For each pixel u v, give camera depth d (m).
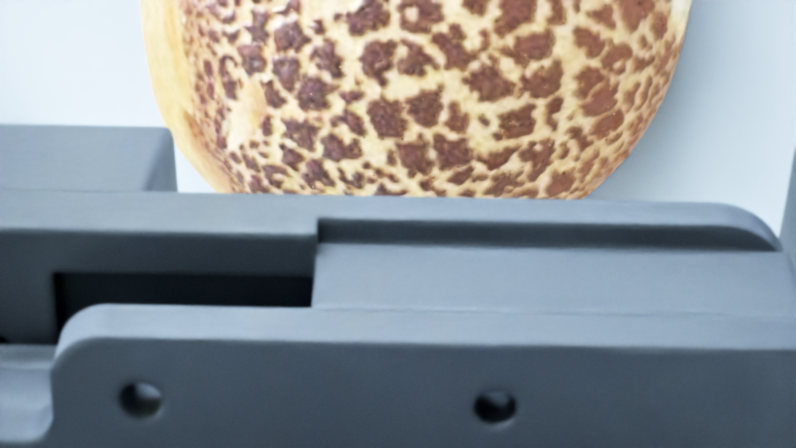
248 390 0.119
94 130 0.141
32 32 0.494
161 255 0.128
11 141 0.139
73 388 0.119
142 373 0.119
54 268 0.129
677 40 0.405
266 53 0.391
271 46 0.390
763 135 0.423
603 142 0.402
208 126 0.408
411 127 0.386
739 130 0.425
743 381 0.119
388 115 0.386
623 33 0.389
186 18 0.402
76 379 0.119
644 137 0.433
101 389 0.119
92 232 0.127
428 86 0.383
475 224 0.129
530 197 0.401
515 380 0.119
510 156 0.391
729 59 0.425
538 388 0.119
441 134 0.386
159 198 0.131
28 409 0.124
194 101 0.408
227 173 0.413
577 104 0.390
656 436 0.120
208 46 0.398
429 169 0.390
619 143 0.405
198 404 0.120
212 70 0.400
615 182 0.436
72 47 0.489
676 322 0.120
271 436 0.121
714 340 0.118
